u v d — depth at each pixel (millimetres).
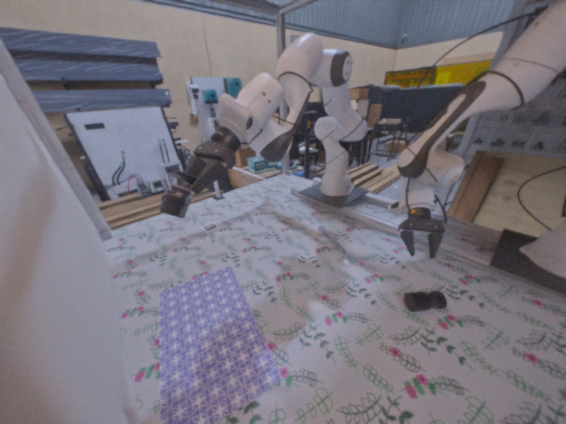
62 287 359
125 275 745
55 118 3526
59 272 376
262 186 1427
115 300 651
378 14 7819
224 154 404
